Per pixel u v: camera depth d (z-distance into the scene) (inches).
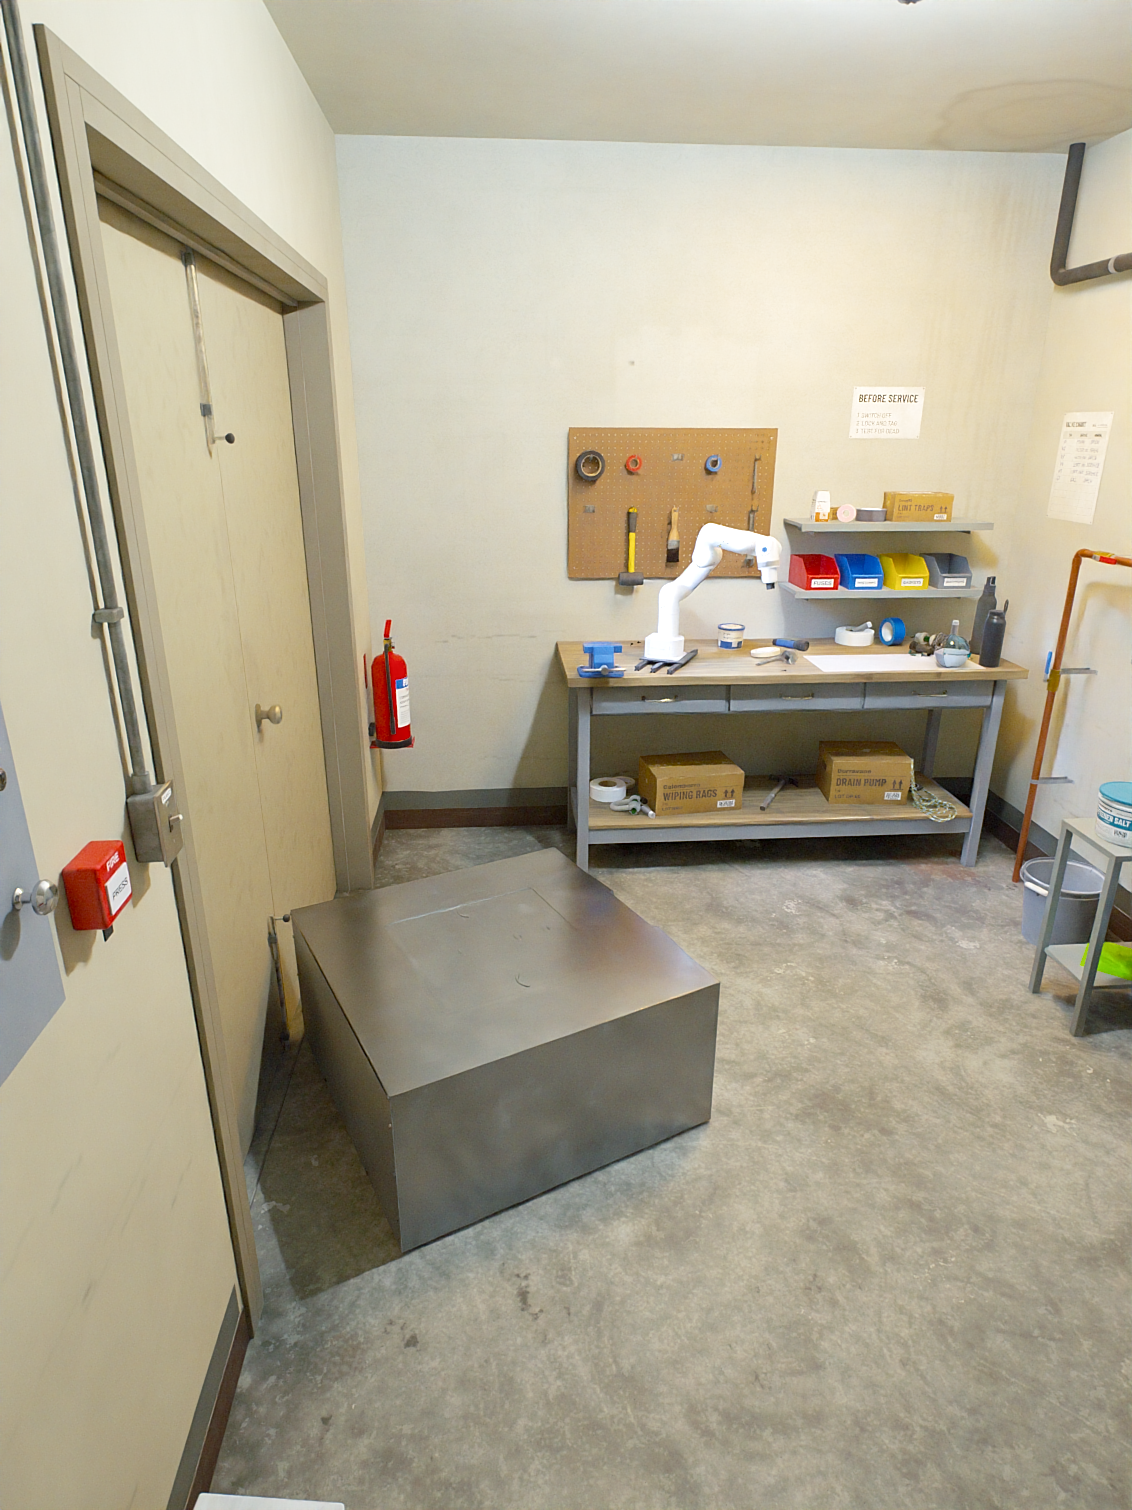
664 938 97.31
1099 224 131.61
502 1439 65.77
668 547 149.71
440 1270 78.93
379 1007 85.58
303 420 119.07
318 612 127.74
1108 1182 88.40
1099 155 131.26
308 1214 84.50
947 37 95.87
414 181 130.95
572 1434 66.12
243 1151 89.57
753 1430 66.42
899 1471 63.84
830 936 131.02
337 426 122.05
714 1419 67.15
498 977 90.49
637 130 126.22
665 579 153.57
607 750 163.35
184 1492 58.11
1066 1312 75.37
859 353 143.67
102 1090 47.78
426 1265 79.40
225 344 89.96
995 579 144.16
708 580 154.20
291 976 111.39
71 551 45.73
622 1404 68.16
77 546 46.40
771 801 152.07
